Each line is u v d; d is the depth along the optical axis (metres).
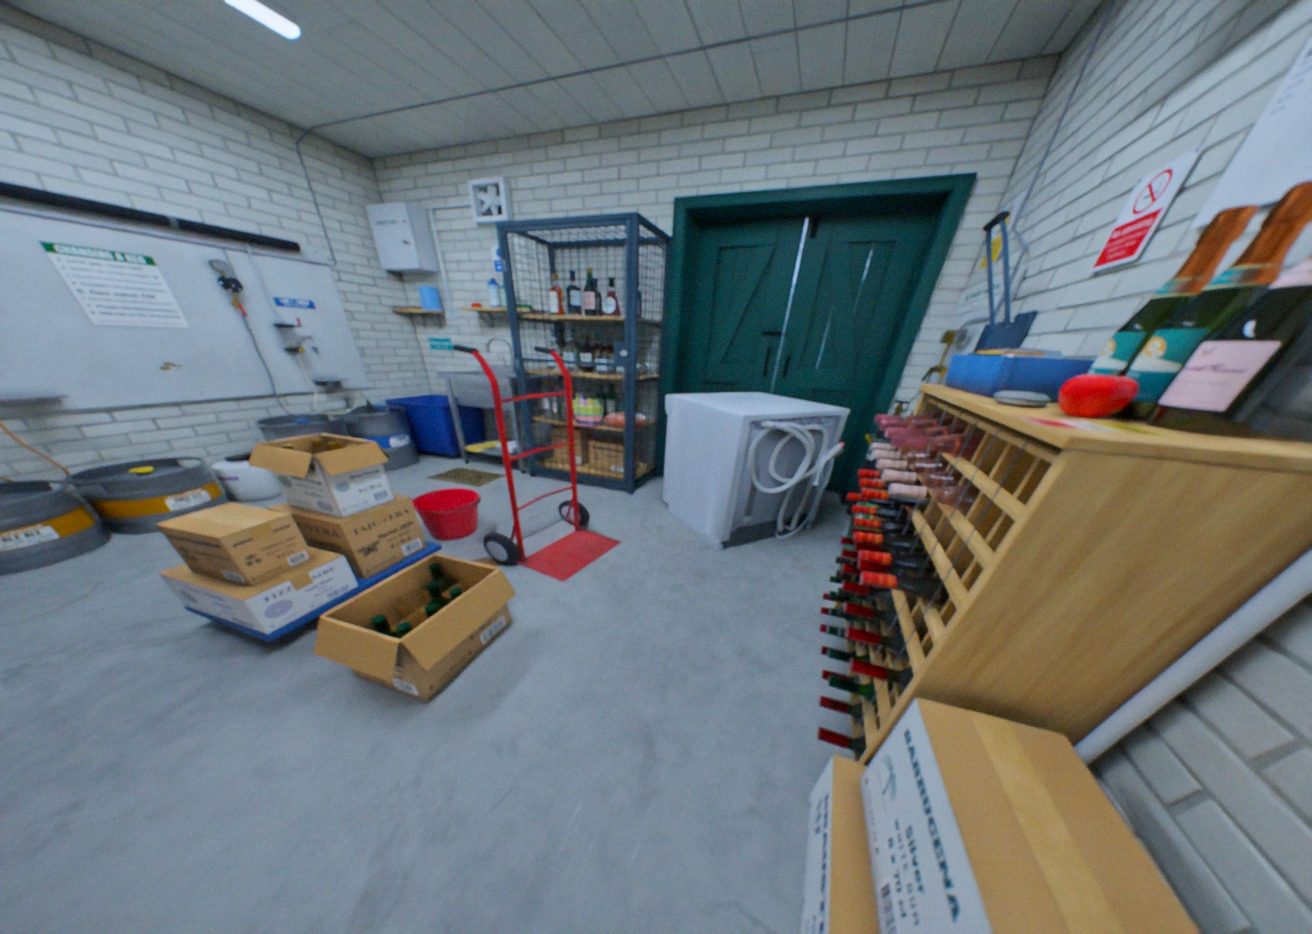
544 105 1.842
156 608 1.312
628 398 2.155
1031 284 1.164
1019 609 0.503
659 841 0.755
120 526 1.729
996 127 1.525
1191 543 0.407
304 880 0.681
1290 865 0.362
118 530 1.739
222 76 1.730
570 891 0.681
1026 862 0.388
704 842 0.756
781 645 1.268
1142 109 0.865
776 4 1.248
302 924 0.630
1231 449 0.363
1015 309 1.224
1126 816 0.518
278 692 1.029
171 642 1.175
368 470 1.308
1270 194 0.531
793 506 1.918
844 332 2.201
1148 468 0.390
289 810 0.778
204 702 0.993
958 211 1.654
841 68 1.517
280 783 0.824
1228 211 0.475
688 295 2.334
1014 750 0.498
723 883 0.700
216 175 1.920
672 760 0.903
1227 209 0.477
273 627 1.112
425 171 2.402
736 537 1.857
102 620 1.250
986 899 0.360
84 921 0.624
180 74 1.728
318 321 2.426
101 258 1.667
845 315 2.161
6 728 0.910
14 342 1.537
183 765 0.850
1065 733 0.566
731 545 1.894
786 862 0.732
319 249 2.343
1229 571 0.407
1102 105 1.038
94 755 0.862
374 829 0.755
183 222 1.809
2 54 1.394
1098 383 0.496
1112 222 0.873
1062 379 0.676
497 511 2.154
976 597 0.516
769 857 0.738
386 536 1.402
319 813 0.776
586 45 1.456
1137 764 0.517
